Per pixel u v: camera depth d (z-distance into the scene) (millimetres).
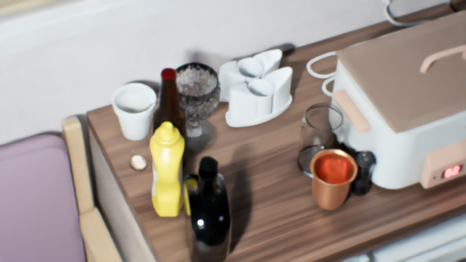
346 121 1882
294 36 2088
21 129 1931
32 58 1817
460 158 1832
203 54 2006
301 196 1852
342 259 1802
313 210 1832
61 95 1914
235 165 1894
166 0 1843
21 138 1948
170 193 1765
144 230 1794
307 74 2059
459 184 1885
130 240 1941
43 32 1769
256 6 1976
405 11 2190
